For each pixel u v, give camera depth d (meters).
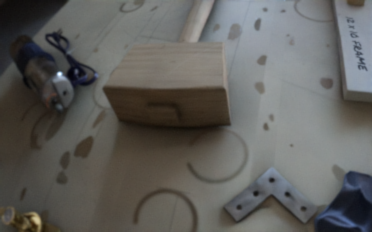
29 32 1.828
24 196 0.193
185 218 0.213
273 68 0.349
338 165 0.259
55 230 0.175
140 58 0.265
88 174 0.228
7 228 0.164
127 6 0.452
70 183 0.217
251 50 0.371
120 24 0.410
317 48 0.381
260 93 0.319
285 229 0.213
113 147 0.254
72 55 0.353
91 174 0.229
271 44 0.382
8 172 0.207
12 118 0.259
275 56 0.365
